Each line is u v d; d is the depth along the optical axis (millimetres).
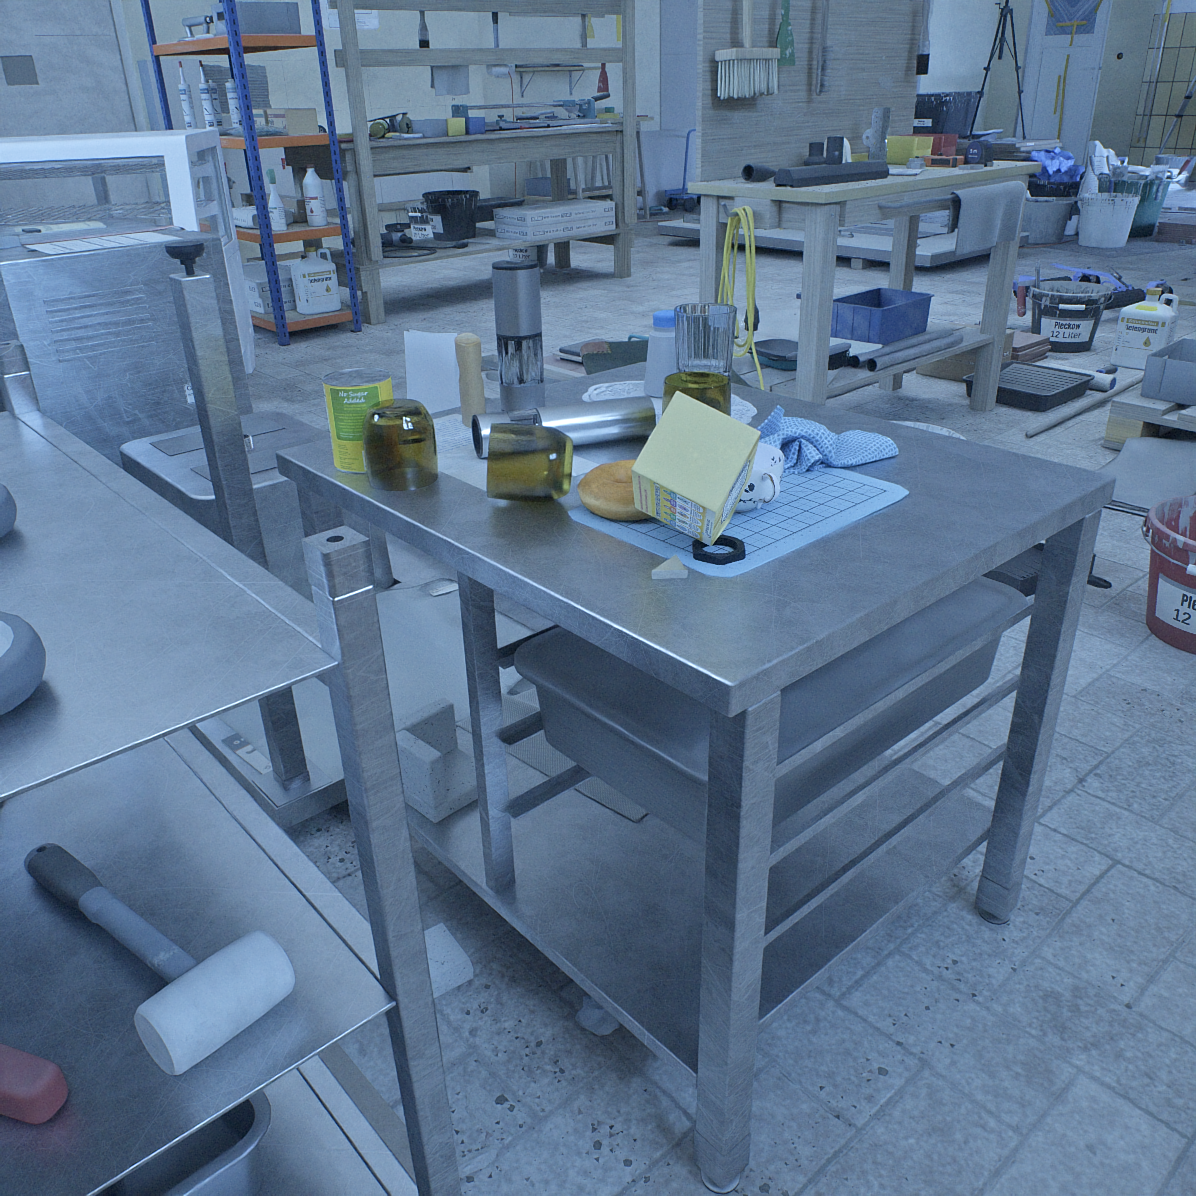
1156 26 9679
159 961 769
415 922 748
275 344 4529
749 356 3080
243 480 1304
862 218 2555
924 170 2861
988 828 1292
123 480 944
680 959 1108
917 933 1329
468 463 1170
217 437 1263
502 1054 1180
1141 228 6649
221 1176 938
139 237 2449
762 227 2598
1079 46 10823
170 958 769
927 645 1078
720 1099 955
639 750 965
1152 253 6094
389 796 691
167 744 1082
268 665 632
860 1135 1077
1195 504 2036
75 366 2327
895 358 2912
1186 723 1734
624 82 5301
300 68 6479
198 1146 1038
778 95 2830
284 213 4368
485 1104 1119
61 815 979
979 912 1355
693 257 6400
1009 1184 1023
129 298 2355
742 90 2594
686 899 1190
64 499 904
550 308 5074
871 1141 1070
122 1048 737
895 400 3491
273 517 1972
